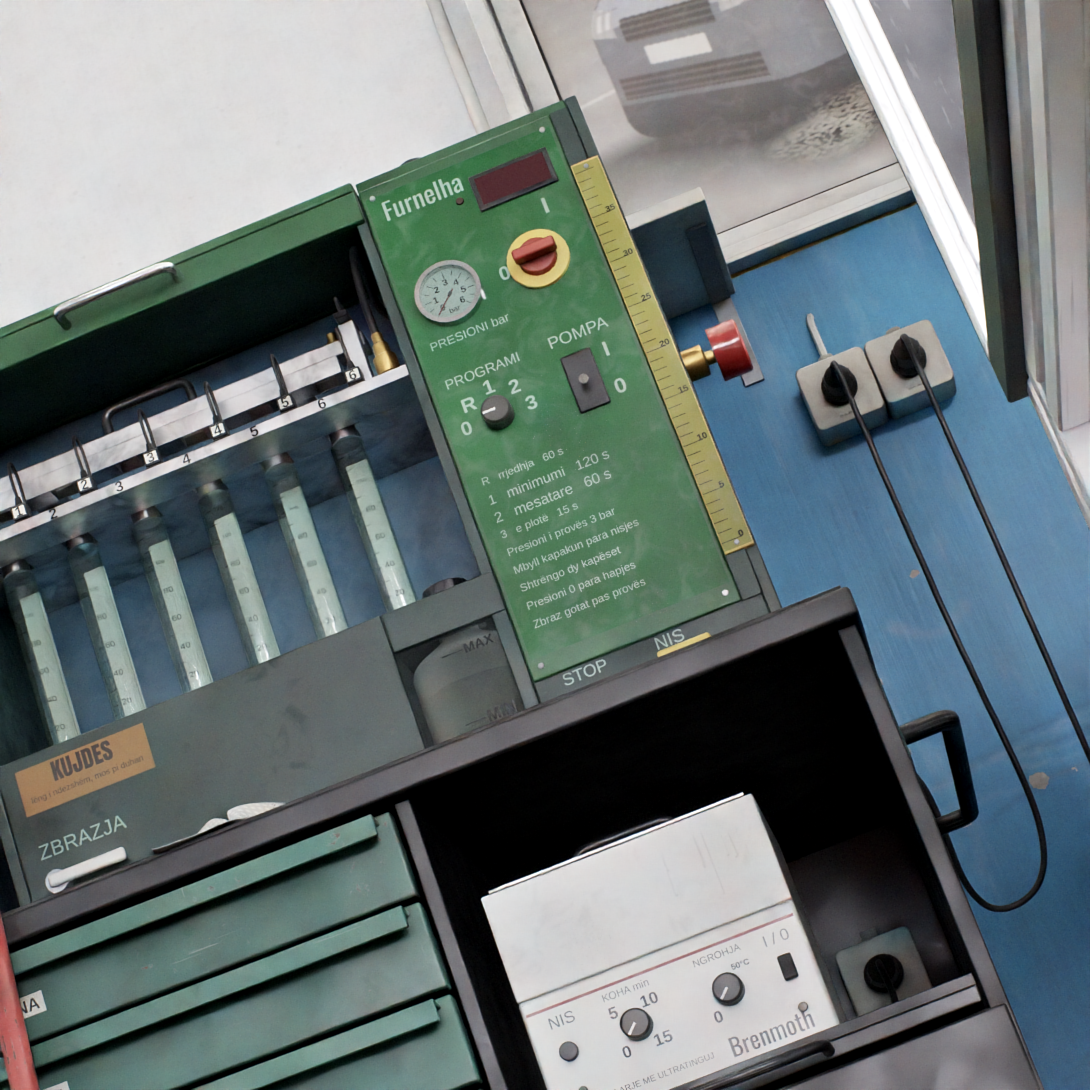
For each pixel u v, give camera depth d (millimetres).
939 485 3067
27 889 2452
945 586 3027
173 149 3407
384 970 2196
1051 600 2998
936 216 1436
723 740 2405
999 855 2916
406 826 2252
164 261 2633
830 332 3154
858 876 2845
